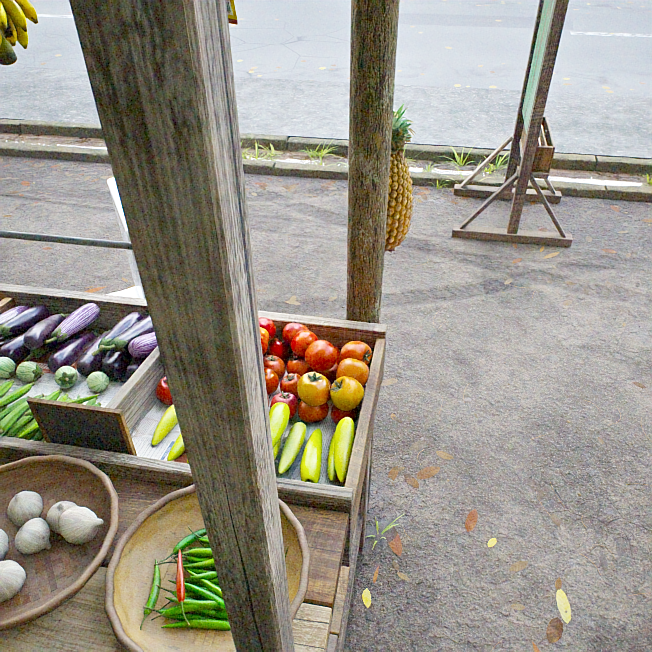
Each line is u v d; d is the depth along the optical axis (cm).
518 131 319.0
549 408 220.4
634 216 327.0
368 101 103.9
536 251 301.5
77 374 126.8
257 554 31.8
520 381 231.3
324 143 392.0
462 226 309.2
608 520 184.6
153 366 122.5
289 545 79.6
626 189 340.0
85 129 417.3
